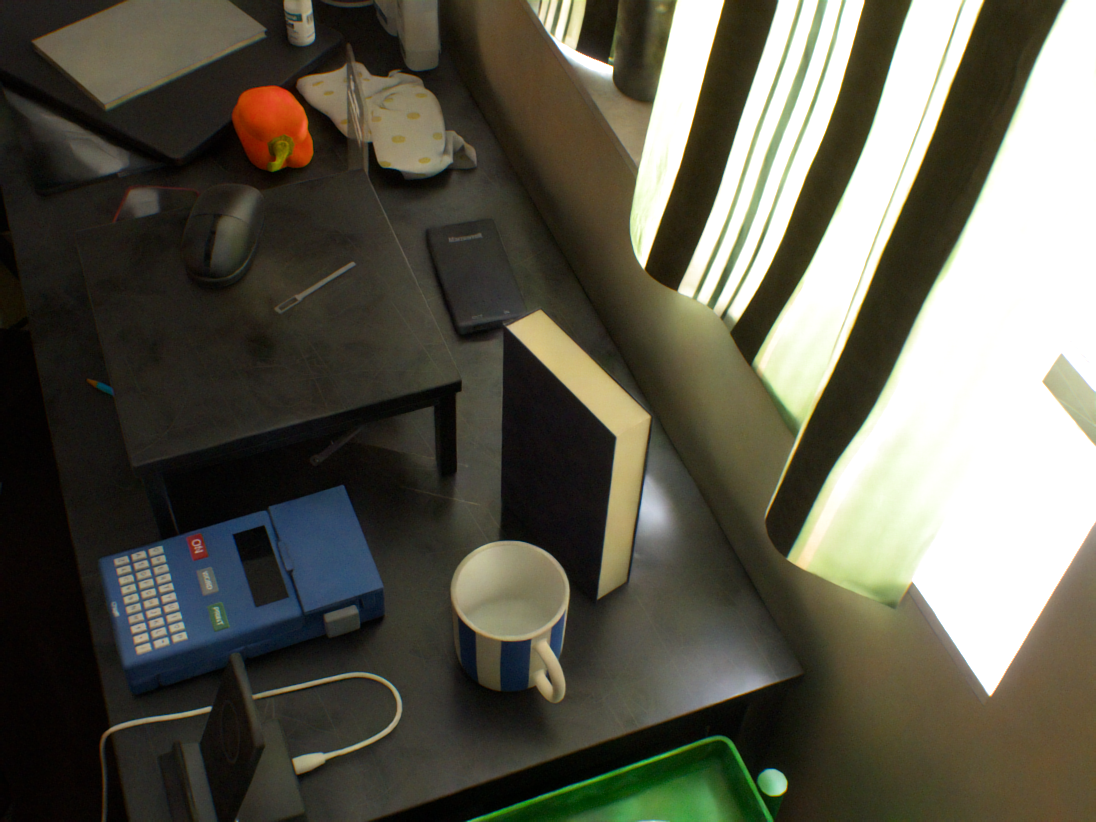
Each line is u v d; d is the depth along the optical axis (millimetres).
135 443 1014
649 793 1002
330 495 1086
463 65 1618
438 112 1447
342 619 1019
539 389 982
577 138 1305
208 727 949
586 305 1293
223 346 1079
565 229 1413
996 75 646
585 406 934
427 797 970
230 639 1004
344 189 1205
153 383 1052
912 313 750
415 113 1445
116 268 1134
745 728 1090
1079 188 655
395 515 1130
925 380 771
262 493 1142
